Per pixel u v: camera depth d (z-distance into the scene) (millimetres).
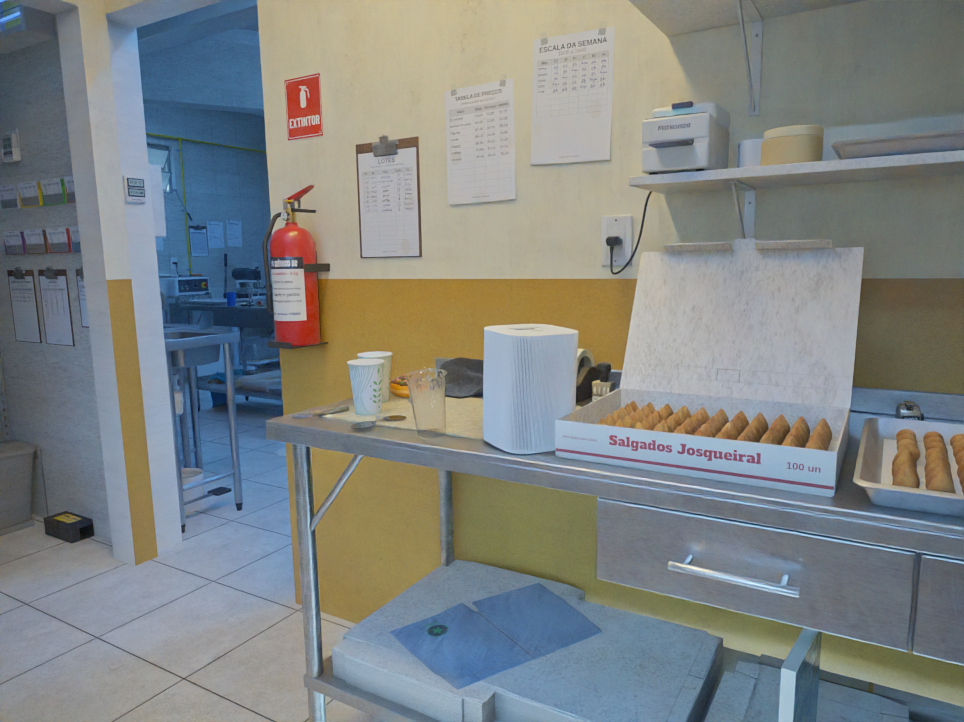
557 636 1510
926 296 1332
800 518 893
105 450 2746
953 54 1258
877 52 1317
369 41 1924
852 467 1032
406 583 2142
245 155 8031
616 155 1607
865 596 872
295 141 2121
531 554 1887
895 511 854
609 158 1612
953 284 1307
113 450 2716
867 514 852
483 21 1735
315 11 2008
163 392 2866
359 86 1964
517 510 1890
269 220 8400
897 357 1371
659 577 1013
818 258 1247
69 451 3086
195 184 7487
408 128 1898
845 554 877
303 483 1427
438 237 1898
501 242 1798
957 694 1400
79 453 3044
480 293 1853
